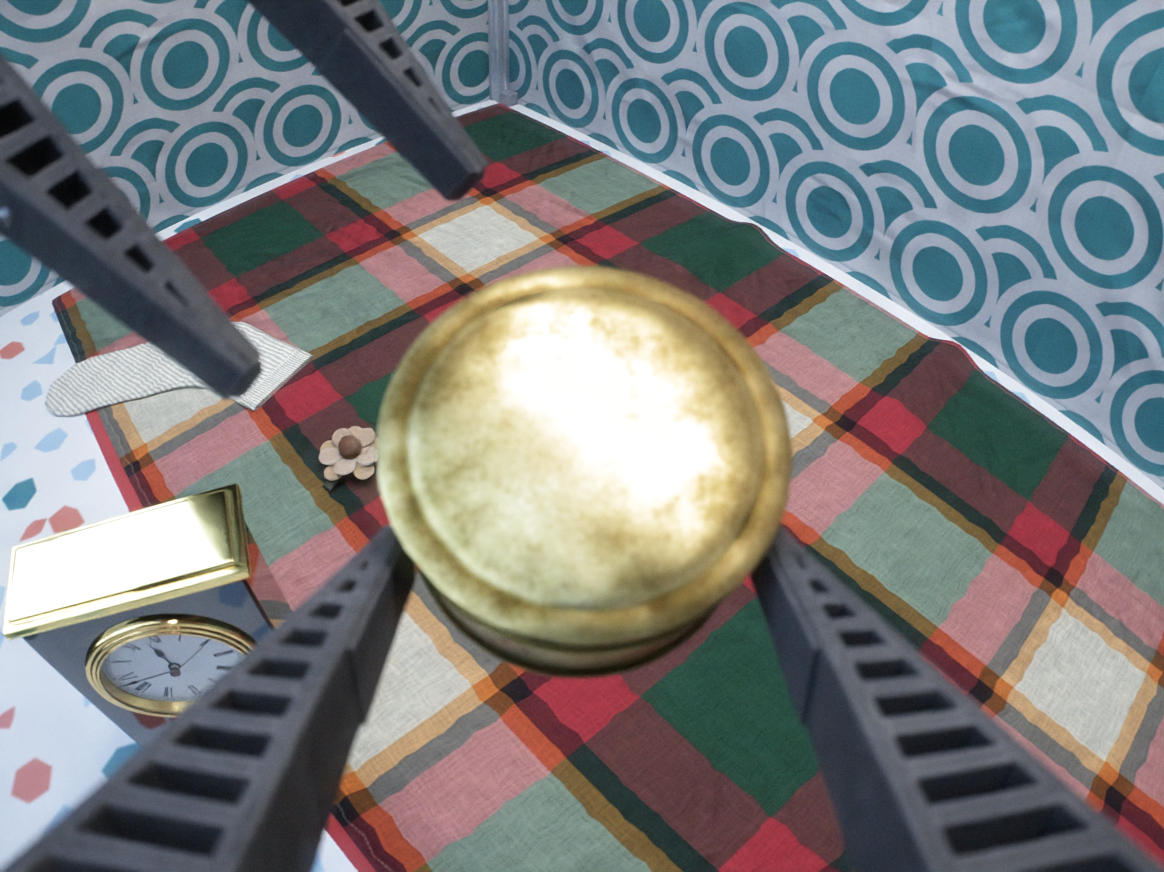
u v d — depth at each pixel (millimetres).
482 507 121
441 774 395
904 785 72
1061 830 65
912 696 90
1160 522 527
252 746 82
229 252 730
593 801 389
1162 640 450
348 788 384
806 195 725
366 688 107
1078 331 564
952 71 538
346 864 354
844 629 105
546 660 140
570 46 856
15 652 414
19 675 404
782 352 646
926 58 549
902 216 653
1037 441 586
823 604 113
